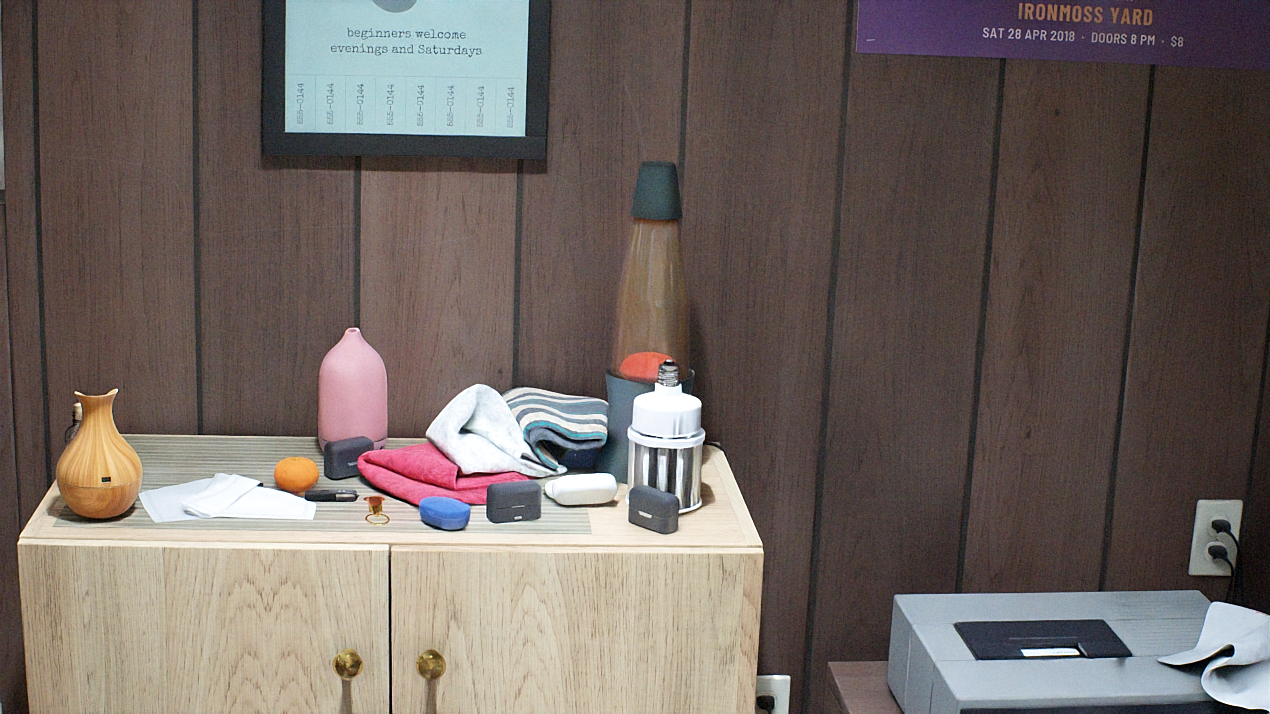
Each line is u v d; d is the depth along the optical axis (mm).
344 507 2238
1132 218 2553
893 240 2529
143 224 2426
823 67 2459
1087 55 2486
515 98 2419
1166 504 2668
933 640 2356
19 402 2470
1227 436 2651
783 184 2495
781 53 2449
